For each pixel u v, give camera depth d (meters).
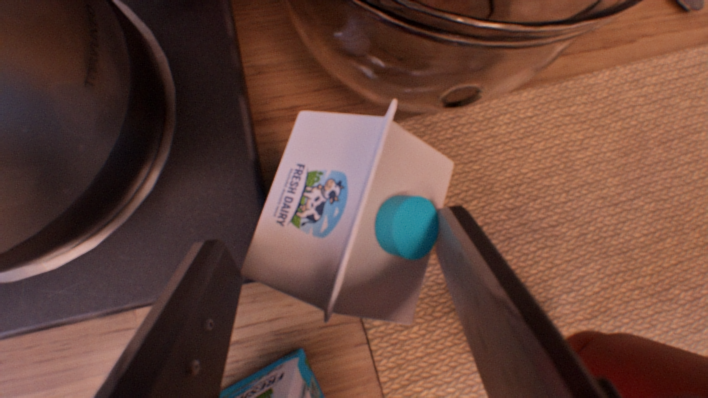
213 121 0.172
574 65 0.226
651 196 0.211
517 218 0.199
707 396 0.089
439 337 0.183
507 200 0.200
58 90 0.105
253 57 0.203
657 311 0.199
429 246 0.093
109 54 0.128
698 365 0.100
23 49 0.092
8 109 0.092
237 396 0.149
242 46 0.203
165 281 0.157
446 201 0.196
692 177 0.217
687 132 0.222
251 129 0.176
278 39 0.206
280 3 0.210
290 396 0.123
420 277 0.104
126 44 0.143
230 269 0.094
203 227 0.163
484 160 0.203
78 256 0.155
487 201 0.199
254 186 0.169
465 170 0.201
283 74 0.203
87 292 0.153
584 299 0.196
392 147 0.095
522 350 0.052
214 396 0.075
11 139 0.096
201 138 0.170
